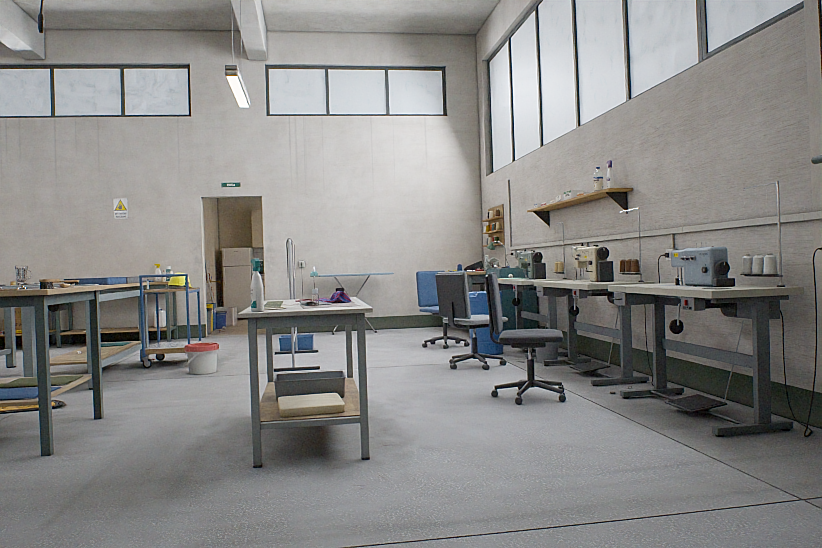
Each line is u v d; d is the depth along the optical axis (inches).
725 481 107.54
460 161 403.93
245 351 308.73
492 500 103.33
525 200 323.61
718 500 99.22
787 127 143.88
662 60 201.99
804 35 137.48
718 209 170.12
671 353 195.24
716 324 172.64
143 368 262.16
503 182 359.10
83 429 159.57
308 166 390.08
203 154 380.98
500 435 142.63
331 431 151.11
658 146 198.53
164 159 377.68
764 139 151.53
